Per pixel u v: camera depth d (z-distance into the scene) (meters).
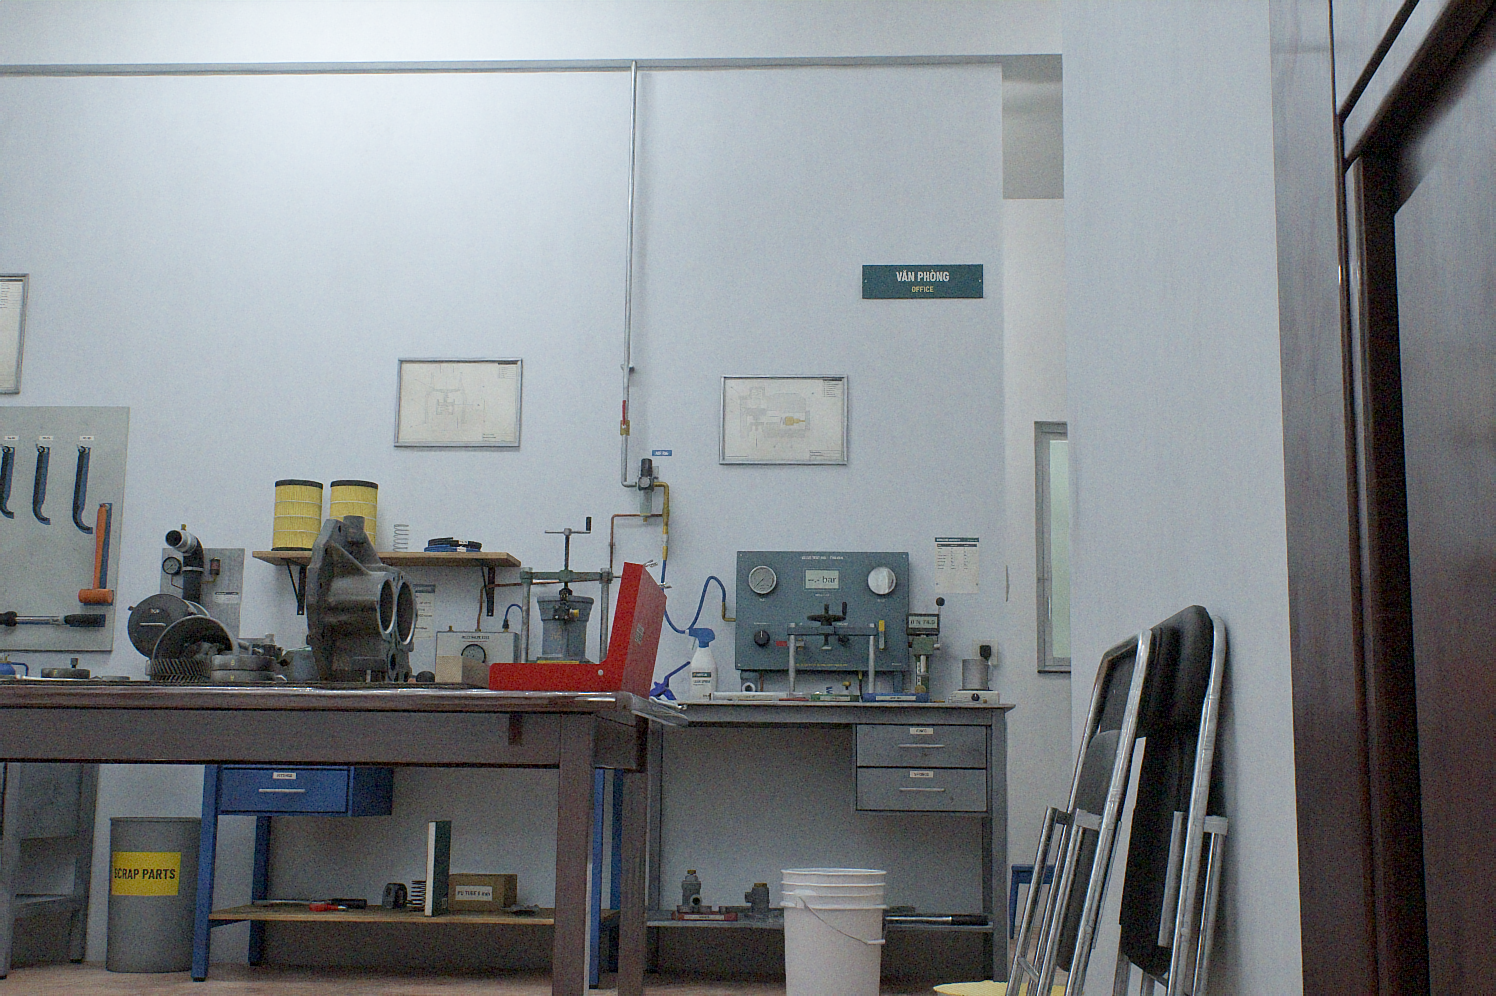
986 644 6.054
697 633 5.853
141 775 6.201
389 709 3.001
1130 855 2.646
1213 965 2.425
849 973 5.032
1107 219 3.532
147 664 3.404
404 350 6.392
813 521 6.204
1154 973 2.347
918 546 6.168
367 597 3.126
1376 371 0.536
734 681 6.131
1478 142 0.433
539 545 6.248
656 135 6.466
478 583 6.239
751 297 6.347
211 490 6.351
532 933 6.034
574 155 6.472
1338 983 0.563
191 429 6.391
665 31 6.453
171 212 6.529
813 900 5.059
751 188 6.412
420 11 6.522
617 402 6.314
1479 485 0.433
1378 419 0.533
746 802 6.062
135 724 3.077
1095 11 3.738
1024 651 8.469
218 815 6.162
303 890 6.104
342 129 6.541
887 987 5.583
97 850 6.168
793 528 6.204
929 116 6.415
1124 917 2.613
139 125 6.591
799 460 6.231
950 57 6.390
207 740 3.066
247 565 6.299
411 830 6.115
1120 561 3.331
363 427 6.355
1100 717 2.821
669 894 6.028
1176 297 2.732
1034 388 8.670
